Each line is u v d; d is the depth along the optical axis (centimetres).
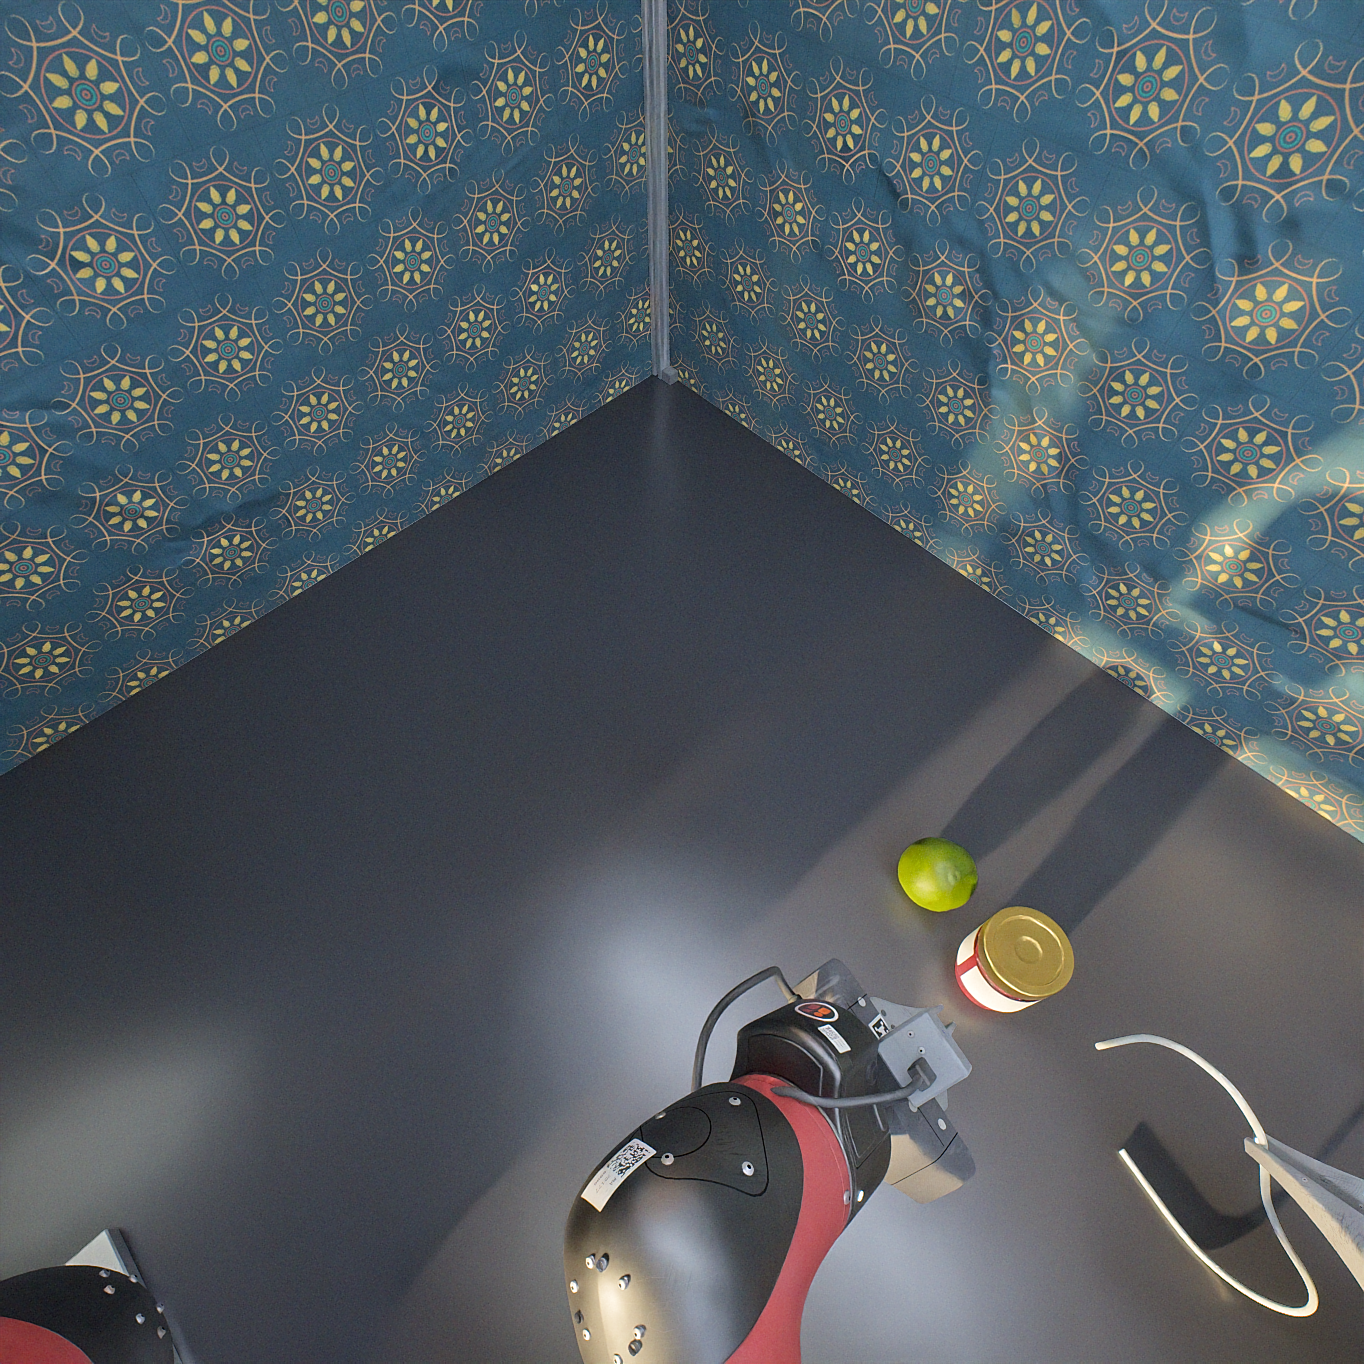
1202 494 74.0
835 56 74.8
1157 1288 64.7
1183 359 68.3
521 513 108.6
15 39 55.2
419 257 84.9
